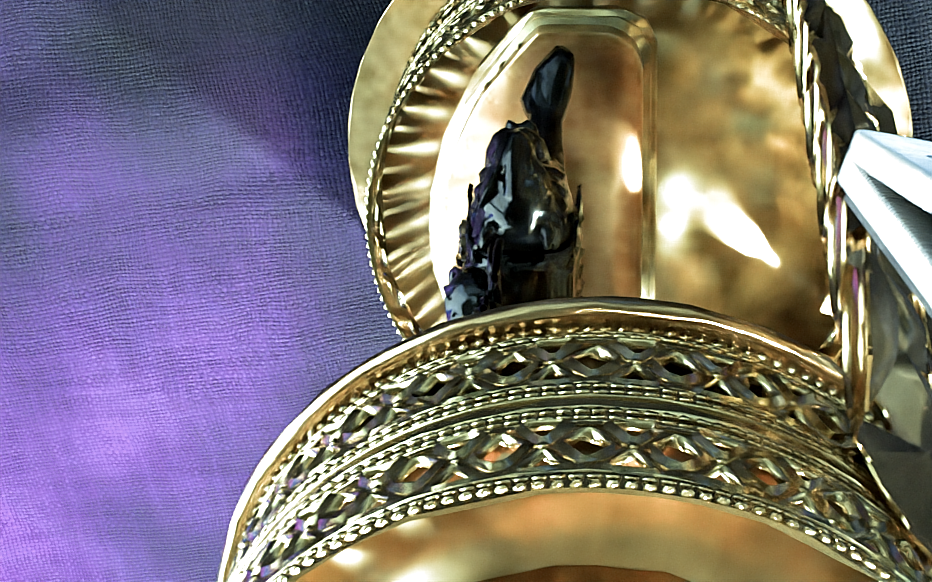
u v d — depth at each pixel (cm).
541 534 14.8
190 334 29.8
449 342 16.5
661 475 14.2
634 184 25.0
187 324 29.7
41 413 30.6
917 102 27.3
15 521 31.4
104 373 30.2
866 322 14.4
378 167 25.9
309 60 27.8
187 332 29.7
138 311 29.7
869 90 26.1
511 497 14.1
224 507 31.0
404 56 27.6
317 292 29.3
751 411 15.3
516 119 24.7
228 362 29.9
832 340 27.4
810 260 26.1
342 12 27.5
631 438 14.6
